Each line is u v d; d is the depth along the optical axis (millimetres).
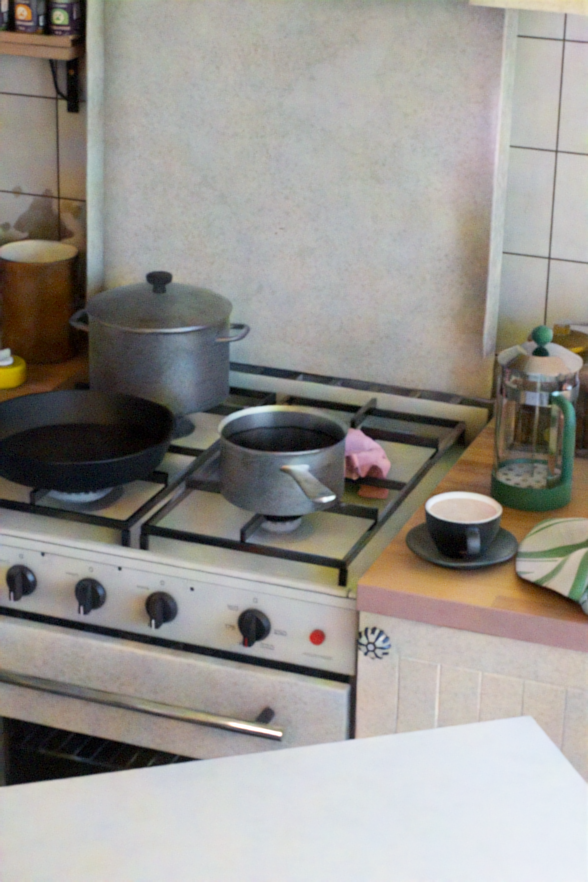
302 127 2804
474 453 2708
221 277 2918
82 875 1702
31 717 2564
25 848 1738
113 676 2496
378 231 2811
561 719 2308
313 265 2862
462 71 2699
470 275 2783
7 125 3036
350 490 2672
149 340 2720
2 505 2534
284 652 2428
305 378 2941
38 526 2544
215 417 2909
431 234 2785
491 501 2402
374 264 2829
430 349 2838
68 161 3020
